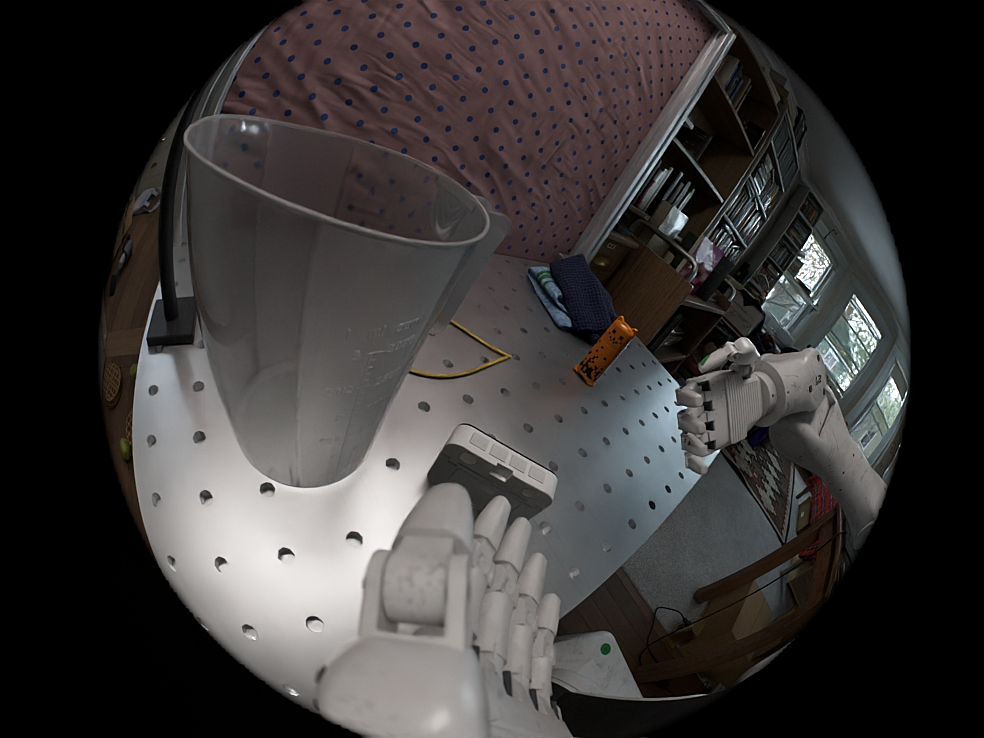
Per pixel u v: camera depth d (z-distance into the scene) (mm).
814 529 716
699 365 267
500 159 509
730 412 282
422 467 271
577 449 375
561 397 432
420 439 290
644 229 1077
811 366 278
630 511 338
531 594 124
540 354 492
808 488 2198
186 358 210
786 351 3210
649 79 478
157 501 126
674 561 1205
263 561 152
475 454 226
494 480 236
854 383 2779
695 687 668
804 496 2446
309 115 303
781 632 366
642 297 1075
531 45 357
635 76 464
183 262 275
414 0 230
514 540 138
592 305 579
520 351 464
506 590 115
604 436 415
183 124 98
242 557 145
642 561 1147
